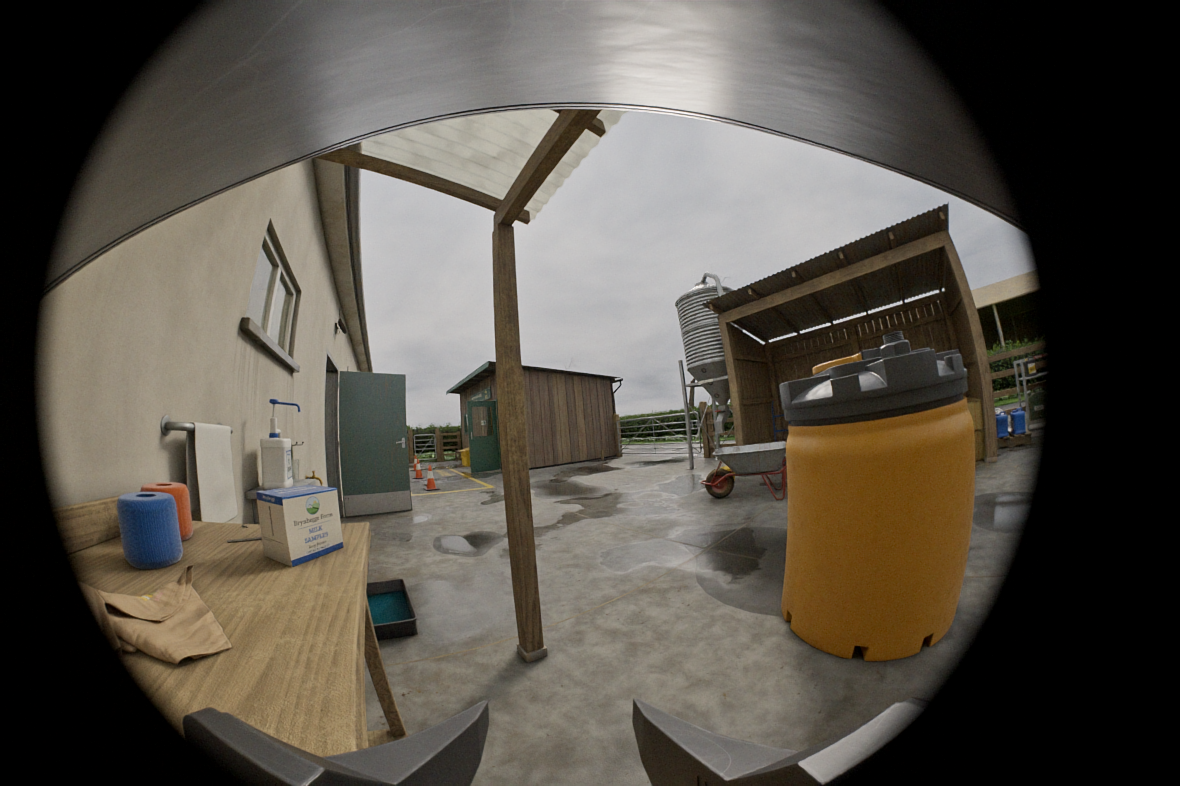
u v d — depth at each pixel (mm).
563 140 963
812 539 906
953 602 358
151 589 158
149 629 93
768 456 2899
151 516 222
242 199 780
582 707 783
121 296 292
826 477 880
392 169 1267
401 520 3606
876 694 343
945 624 344
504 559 2399
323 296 2628
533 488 5697
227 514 669
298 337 1886
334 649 200
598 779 448
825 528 847
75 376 176
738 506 2939
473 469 8481
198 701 69
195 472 562
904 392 635
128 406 333
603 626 1338
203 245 601
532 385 9003
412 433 13004
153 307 413
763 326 5191
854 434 792
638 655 1055
